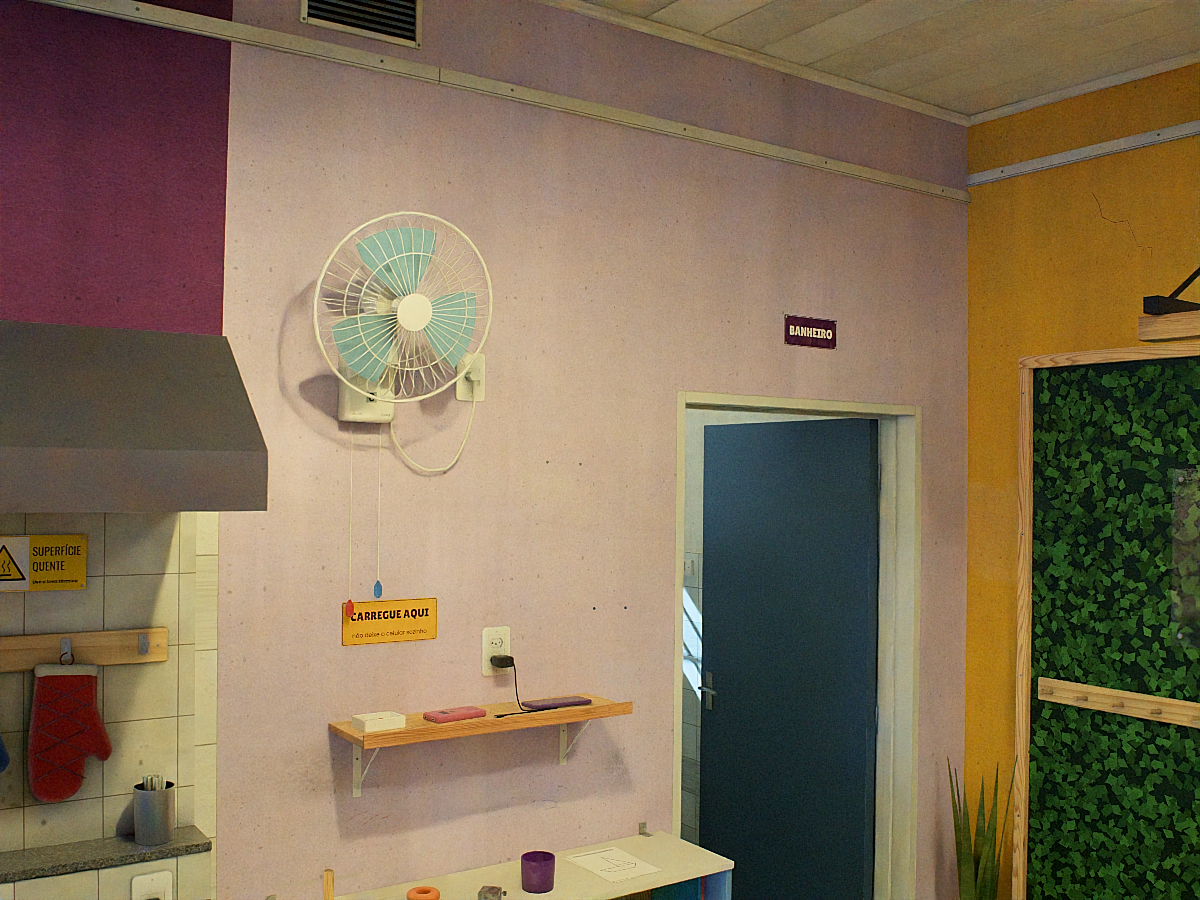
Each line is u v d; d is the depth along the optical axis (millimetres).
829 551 3958
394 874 2642
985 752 3758
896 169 3661
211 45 2418
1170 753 3208
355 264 2605
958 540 3816
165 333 2061
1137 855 3282
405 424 2673
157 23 2339
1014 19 3005
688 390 3158
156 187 2352
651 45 3098
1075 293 3521
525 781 2847
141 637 2301
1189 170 3218
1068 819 3479
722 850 4447
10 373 1811
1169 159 3269
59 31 2243
